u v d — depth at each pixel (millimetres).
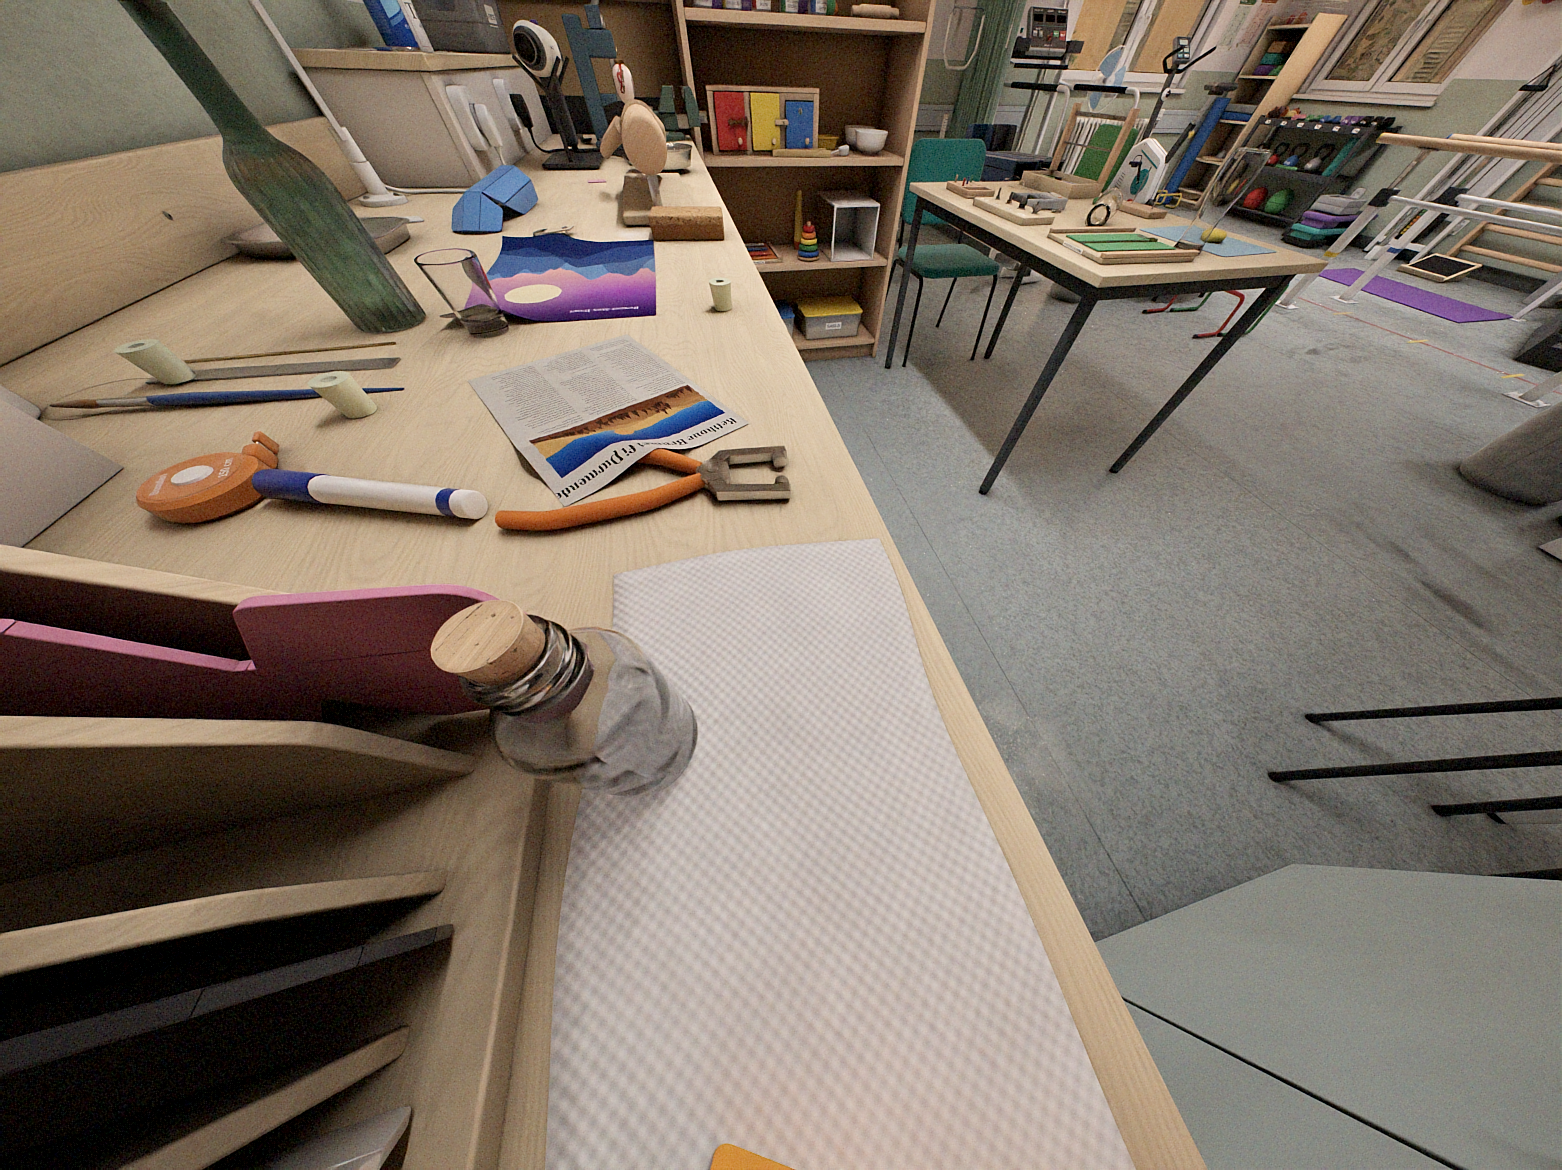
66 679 82
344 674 104
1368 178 3835
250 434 264
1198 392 2056
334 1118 90
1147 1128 99
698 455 262
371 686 112
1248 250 1049
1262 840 849
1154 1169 95
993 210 1244
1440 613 1228
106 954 62
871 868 128
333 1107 91
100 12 417
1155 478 1607
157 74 455
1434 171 3496
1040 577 1277
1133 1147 97
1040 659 1099
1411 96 3585
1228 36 4048
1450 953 426
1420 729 1004
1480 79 3229
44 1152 78
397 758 108
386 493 210
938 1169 93
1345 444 1792
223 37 534
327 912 87
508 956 107
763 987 111
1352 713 930
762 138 1469
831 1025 107
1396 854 840
